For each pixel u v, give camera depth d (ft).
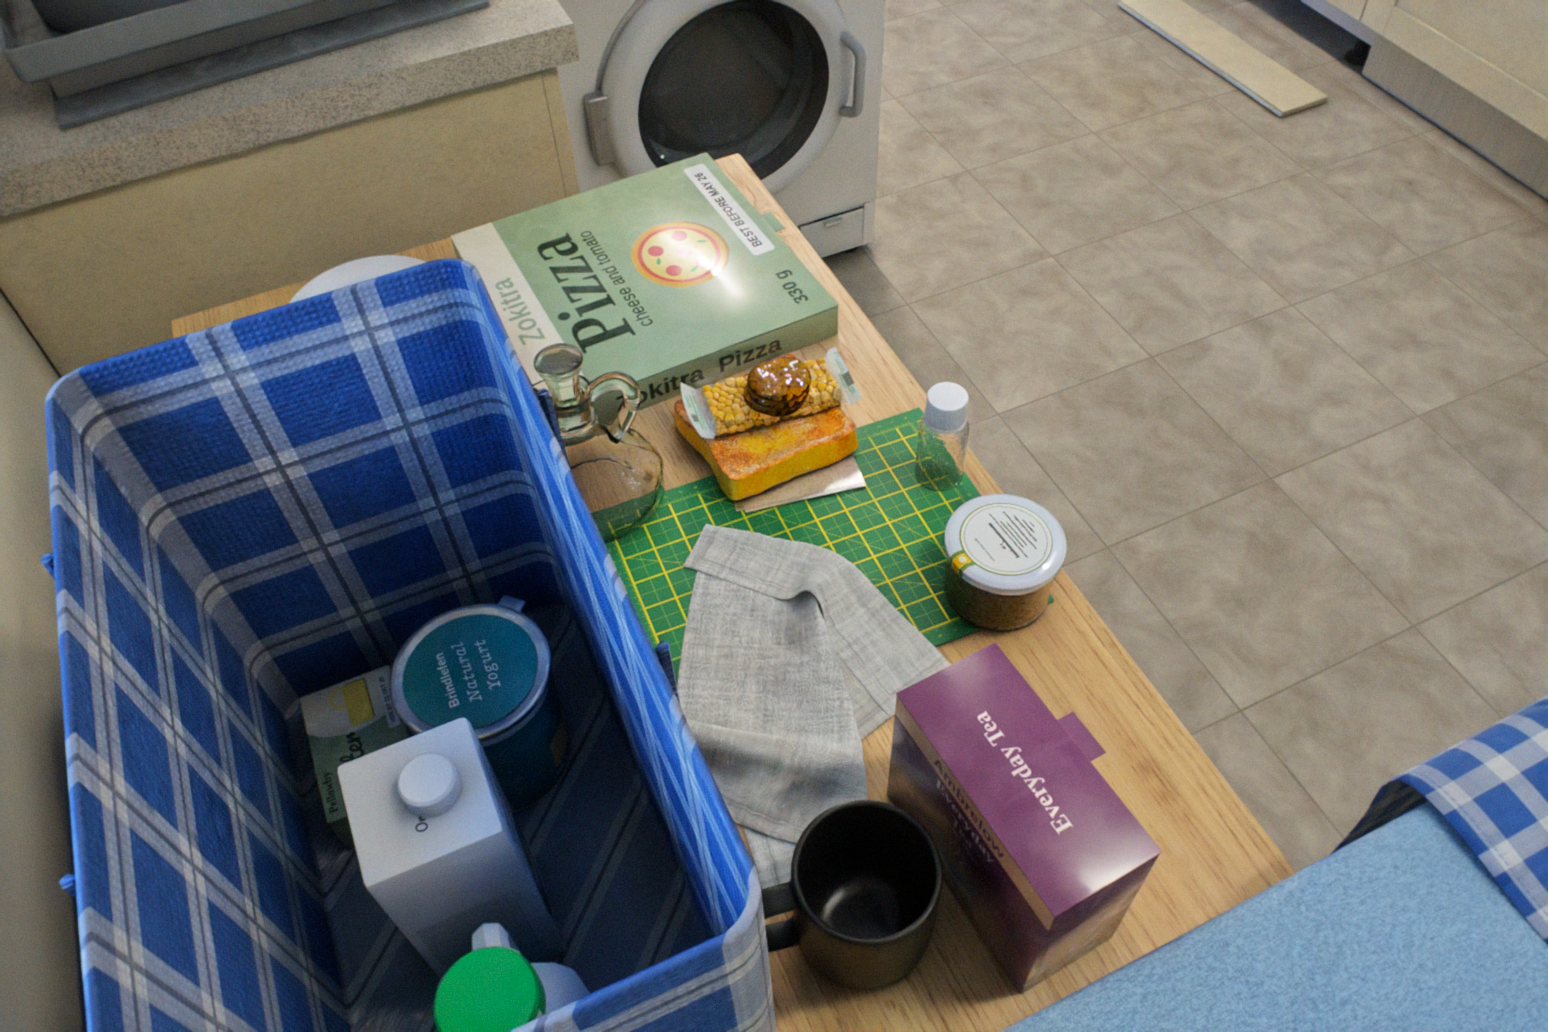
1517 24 7.345
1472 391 6.674
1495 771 2.052
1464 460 6.337
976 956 2.278
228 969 1.653
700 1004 1.350
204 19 3.450
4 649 2.677
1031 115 8.632
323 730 2.474
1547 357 6.838
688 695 2.664
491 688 2.259
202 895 1.663
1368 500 6.175
